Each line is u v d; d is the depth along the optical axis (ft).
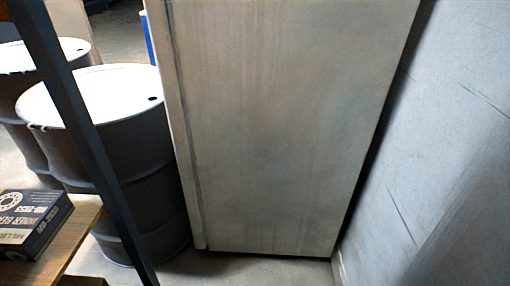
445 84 1.688
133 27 14.849
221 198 3.159
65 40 4.464
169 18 2.016
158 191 3.169
